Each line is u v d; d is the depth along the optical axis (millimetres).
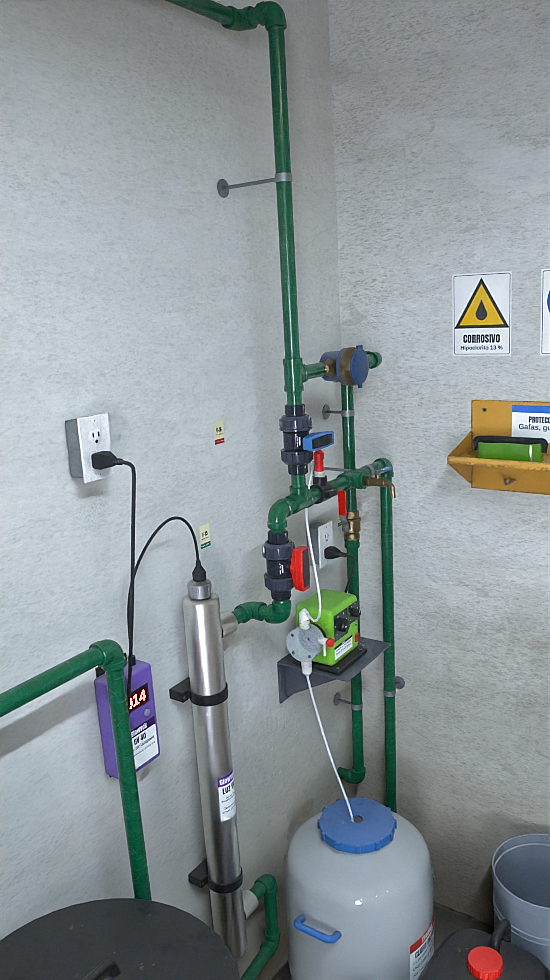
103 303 1390
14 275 1228
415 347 1987
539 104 1682
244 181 1693
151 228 1471
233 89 1632
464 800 2214
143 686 1481
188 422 1614
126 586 1506
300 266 1908
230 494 1757
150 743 1514
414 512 2097
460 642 2106
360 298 2044
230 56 1613
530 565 1942
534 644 1983
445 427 1990
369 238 1989
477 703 2118
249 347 1765
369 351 1952
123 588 1499
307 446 1603
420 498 2077
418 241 1916
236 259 1696
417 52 1807
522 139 1720
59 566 1362
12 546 1274
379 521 2167
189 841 1746
